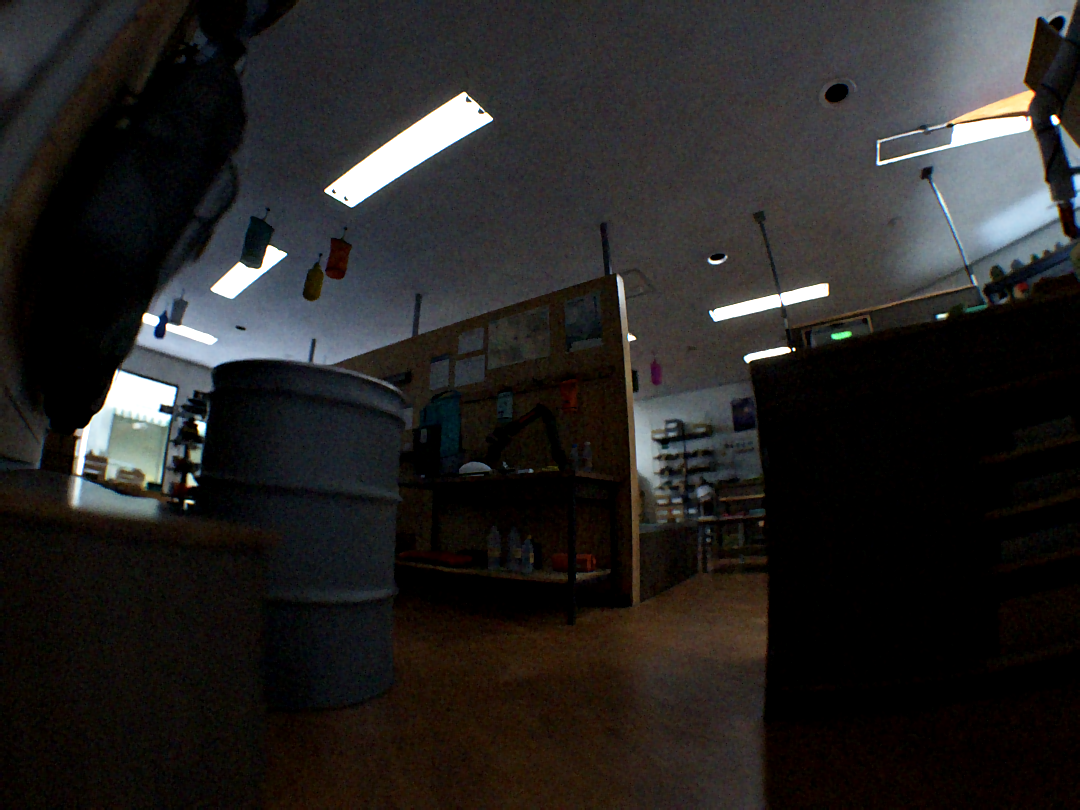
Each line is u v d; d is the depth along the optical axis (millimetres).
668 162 2567
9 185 296
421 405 3756
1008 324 648
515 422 2821
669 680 1110
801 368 949
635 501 2538
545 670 1284
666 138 2381
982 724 405
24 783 185
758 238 3234
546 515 2793
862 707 663
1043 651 423
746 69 1853
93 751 270
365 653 1009
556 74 2017
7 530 284
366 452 1168
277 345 5547
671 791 546
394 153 2616
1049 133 522
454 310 4601
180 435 4148
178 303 3994
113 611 357
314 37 1743
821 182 2544
